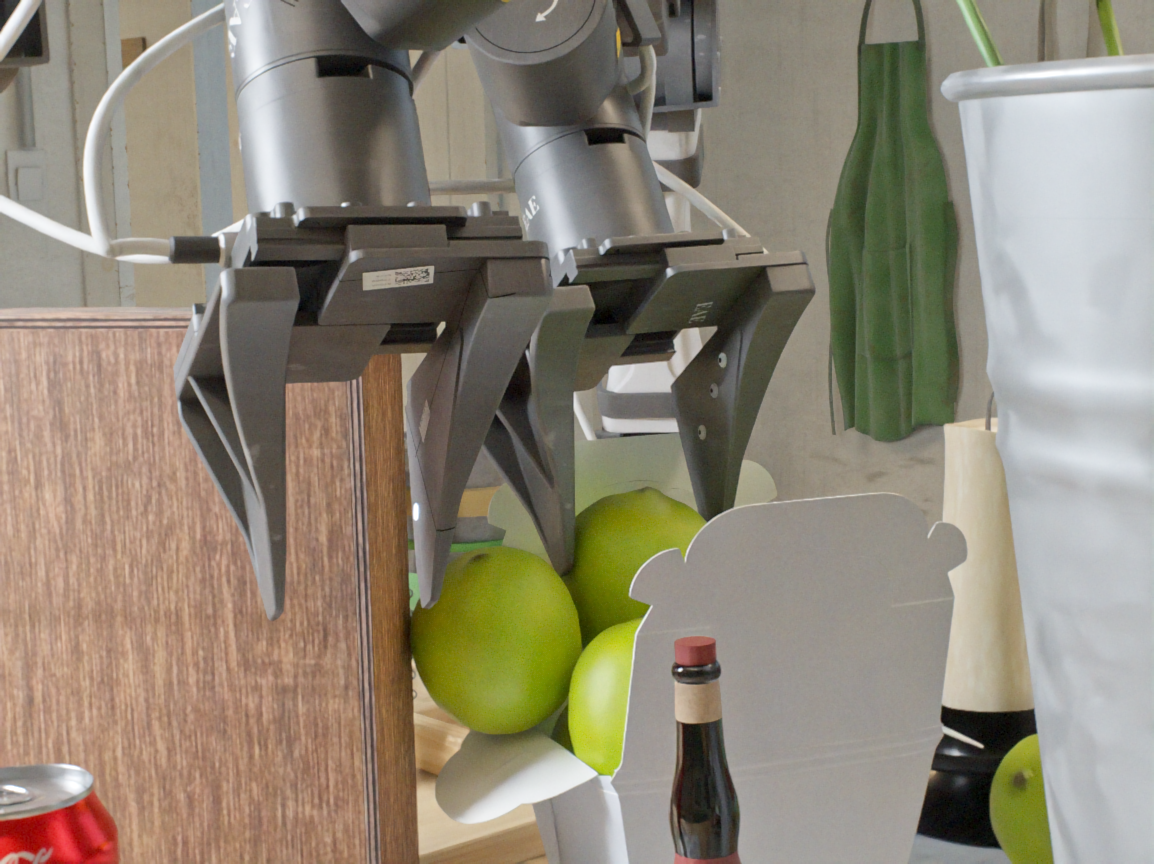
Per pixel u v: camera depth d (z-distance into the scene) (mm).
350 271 568
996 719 891
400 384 740
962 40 3914
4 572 732
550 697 740
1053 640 509
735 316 775
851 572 691
